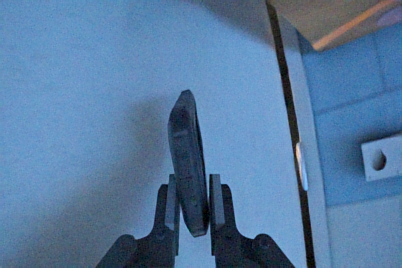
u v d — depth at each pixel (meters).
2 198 0.171
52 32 0.226
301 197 4.514
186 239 0.325
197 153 0.145
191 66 0.391
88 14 0.261
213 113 0.417
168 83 0.346
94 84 0.257
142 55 0.316
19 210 0.181
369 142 0.556
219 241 0.128
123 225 0.258
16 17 0.198
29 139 0.196
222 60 0.467
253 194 0.478
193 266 0.327
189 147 0.139
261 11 0.679
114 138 0.267
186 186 0.142
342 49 0.614
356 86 0.595
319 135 0.662
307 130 0.672
